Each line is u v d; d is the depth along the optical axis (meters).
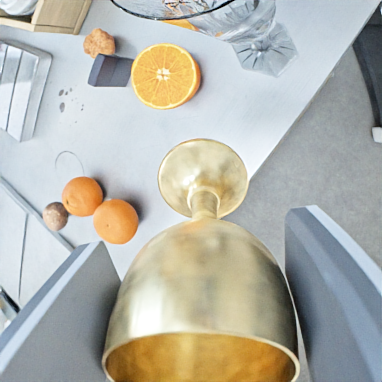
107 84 0.240
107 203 0.327
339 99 0.647
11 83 0.326
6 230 0.582
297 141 0.851
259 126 0.213
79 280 0.060
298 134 0.833
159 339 0.087
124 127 0.299
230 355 0.081
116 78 0.241
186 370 0.082
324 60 0.138
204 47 0.195
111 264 0.077
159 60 0.202
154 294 0.050
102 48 0.222
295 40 0.142
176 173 0.117
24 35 0.289
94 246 0.070
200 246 0.054
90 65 0.272
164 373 0.080
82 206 0.350
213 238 0.056
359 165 0.728
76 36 0.254
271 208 1.069
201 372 0.081
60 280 0.057
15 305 0.851
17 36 0.296
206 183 0.106
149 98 0.230
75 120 0.334
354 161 0.735
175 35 0.201
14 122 0.368
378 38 0.314
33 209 0.496
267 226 1.123
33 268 0.597
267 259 0.055
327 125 0.737
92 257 0.067
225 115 0.227
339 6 0.091
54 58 0.291
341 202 0.852
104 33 0.212
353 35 0.103
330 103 0.680
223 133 0.238
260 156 0.229
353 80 0.563
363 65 0.442
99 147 0.337
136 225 0.336
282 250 1.131
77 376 0.053
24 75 0.304
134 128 0.293
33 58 0.279
